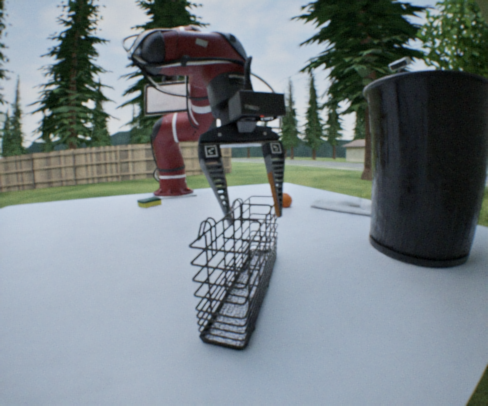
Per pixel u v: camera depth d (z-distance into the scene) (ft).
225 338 0.659
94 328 0.705
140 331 0.727
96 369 0.521
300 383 0.508
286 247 1.515
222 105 1.162
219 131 1.119
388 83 1.063
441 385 0.365
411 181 1.047
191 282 1.101
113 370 0.531
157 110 3.410
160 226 2.036
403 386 0.413
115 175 35.089
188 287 1.054
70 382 0.447
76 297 0.883
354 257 1.281
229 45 1.160
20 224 1.964
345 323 0.736
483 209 10.781
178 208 2.751
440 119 0.861
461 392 0.314
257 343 0.687
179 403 0.451
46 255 1.288
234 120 0.983
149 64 1.072
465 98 0.763
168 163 3.429
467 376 0.350
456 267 0.946
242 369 0.577
